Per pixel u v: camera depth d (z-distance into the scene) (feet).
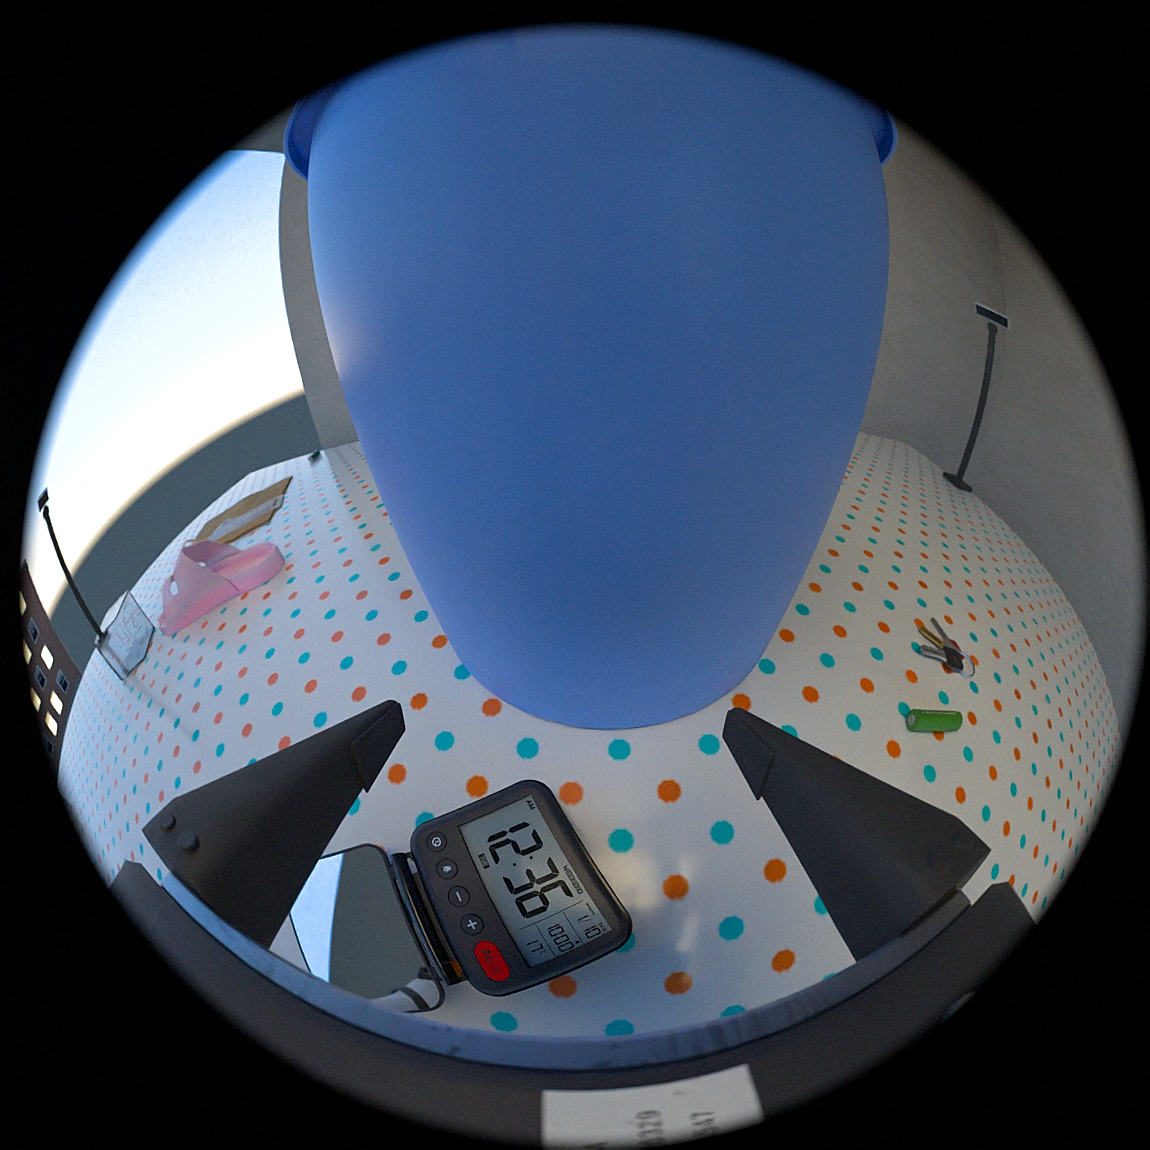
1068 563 1.190
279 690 0.659
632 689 0.498
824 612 0.782
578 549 0.325
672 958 0.305
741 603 0.407
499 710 0.646
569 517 0.302
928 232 0.918
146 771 0.361
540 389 0.226
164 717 0.521
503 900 0.347
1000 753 0.374
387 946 0.265
